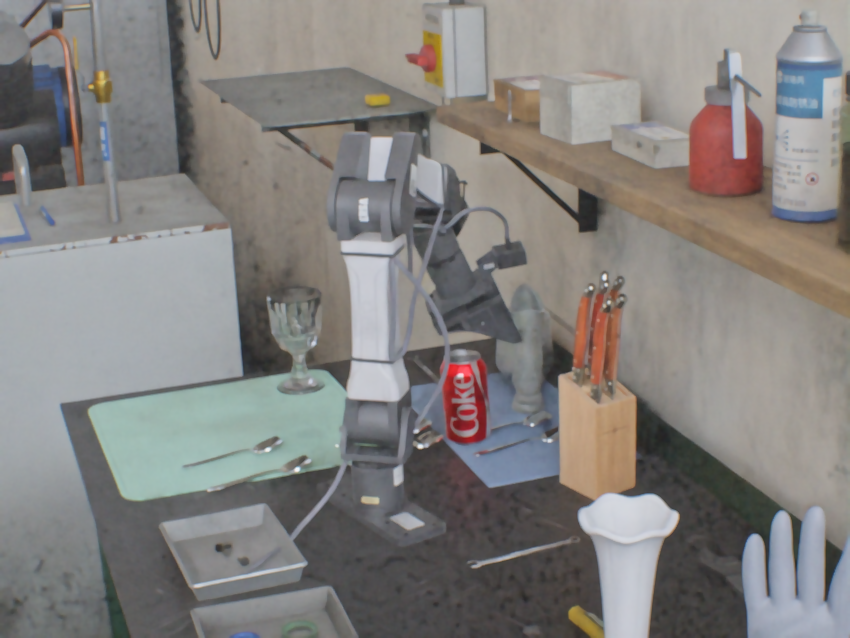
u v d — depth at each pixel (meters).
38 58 4.961
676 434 1.882
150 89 5.126
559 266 2.283
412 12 2.782
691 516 1.756
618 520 1.331
